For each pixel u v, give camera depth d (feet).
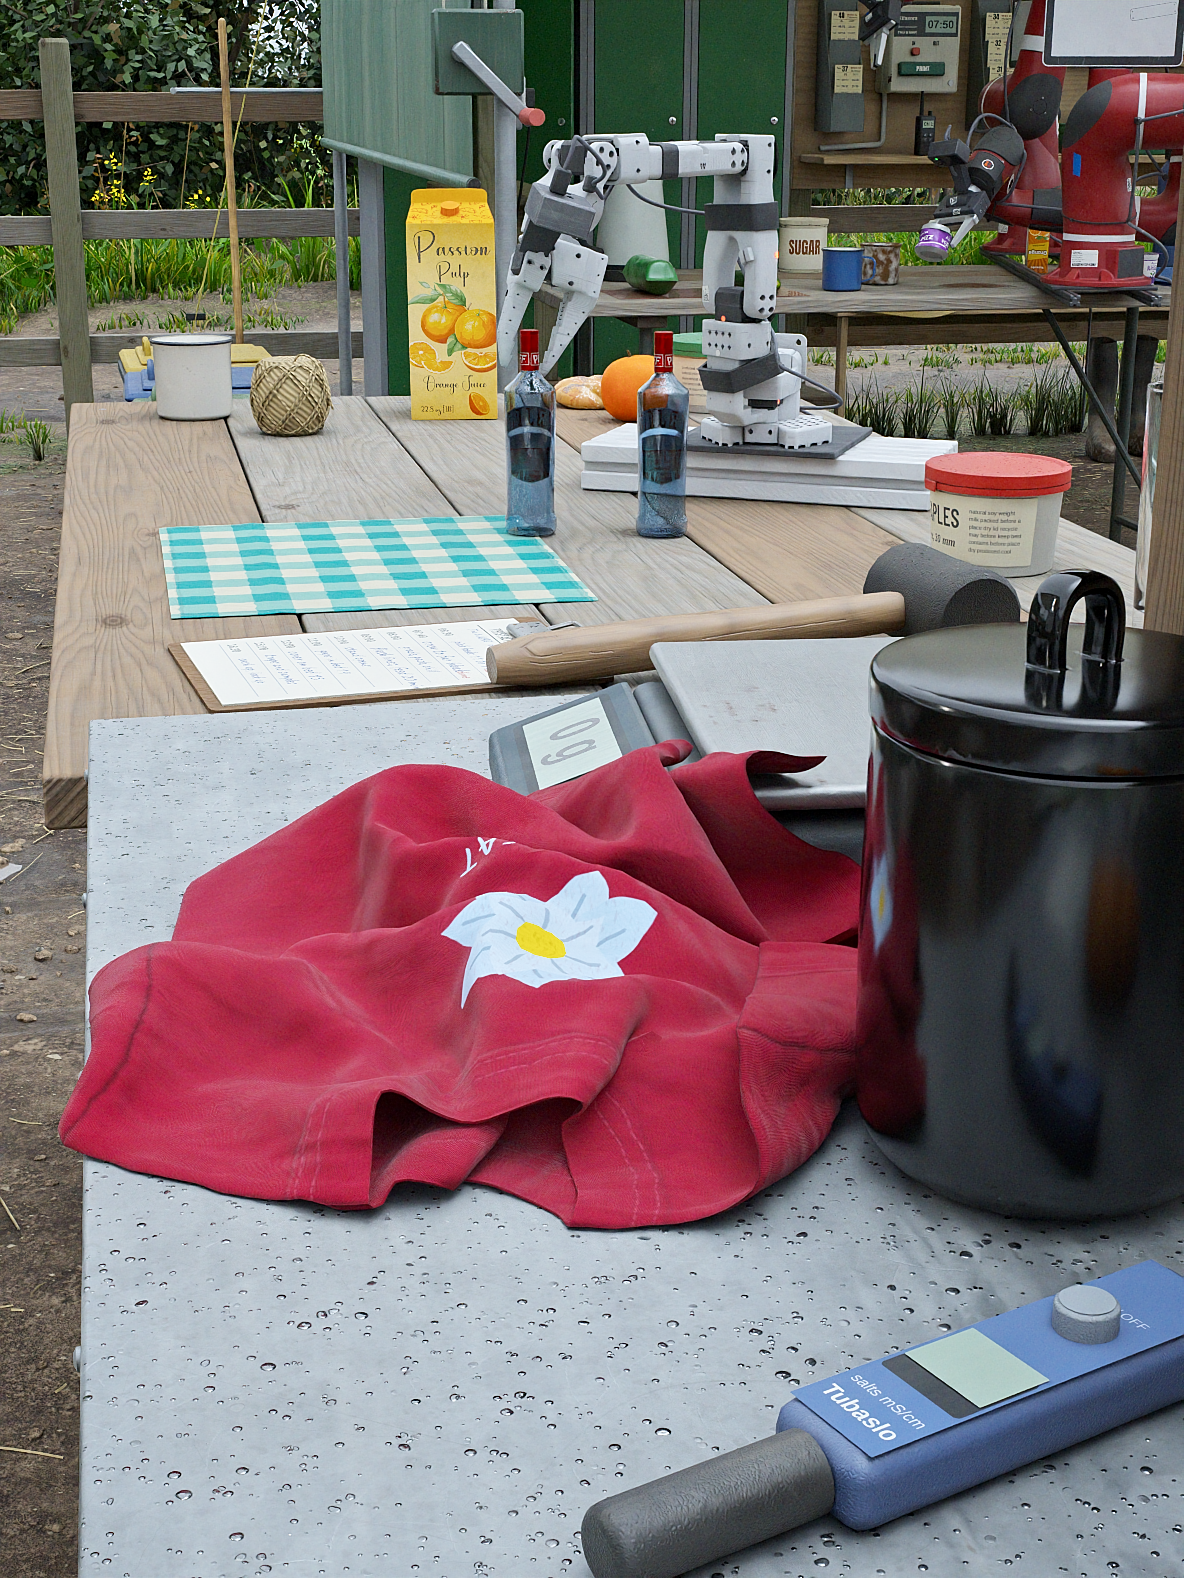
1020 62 15.717
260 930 2.521
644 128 20.653
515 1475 1.579
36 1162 8.039
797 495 6.091
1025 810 1.772
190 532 5.666
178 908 2.653
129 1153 2.033
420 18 14.669
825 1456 1.509
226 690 4.170
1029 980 1.810
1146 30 13.514
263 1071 2.167
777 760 2.424
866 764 2.539
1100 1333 1.626
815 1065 2.049
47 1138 8.222
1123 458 15.956
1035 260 15.768
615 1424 1.639
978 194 14.176
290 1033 2.177
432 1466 1.589
